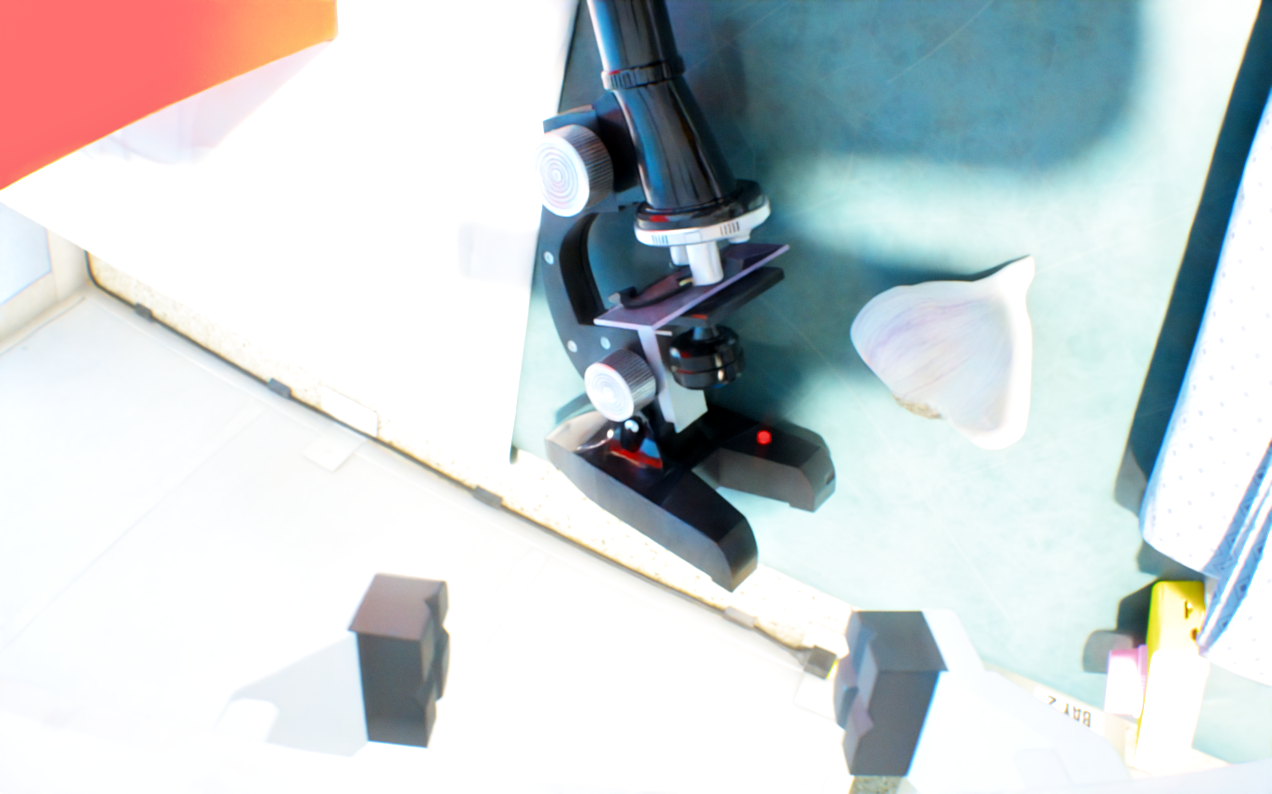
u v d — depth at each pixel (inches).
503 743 47.38
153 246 19.68
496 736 47.61
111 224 20.01
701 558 13.33
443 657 4.76
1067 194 11.49
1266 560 9.94
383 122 15.31
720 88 12.82
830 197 13.04
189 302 20.24
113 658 44.59
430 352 17.68
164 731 2.83
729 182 11.73
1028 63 10.80
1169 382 12.18
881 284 13.43
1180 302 11.50
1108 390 12.70
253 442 59.82
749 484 14.78
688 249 11.84
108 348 63.28
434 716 4.55
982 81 11.20
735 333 13.20
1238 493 10.58
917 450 14.67
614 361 13.46
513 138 14.49
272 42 13.09
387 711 4.32
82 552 49.13
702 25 12.39
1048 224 11.83
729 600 56.09
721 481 15.01
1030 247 12.13
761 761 49.68
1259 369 9.86
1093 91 10.59
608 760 47.96
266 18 12.79
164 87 11.33
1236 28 9.23
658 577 57.48
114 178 19.19
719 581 13.26
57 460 53.95
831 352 14.38
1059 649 15.56
